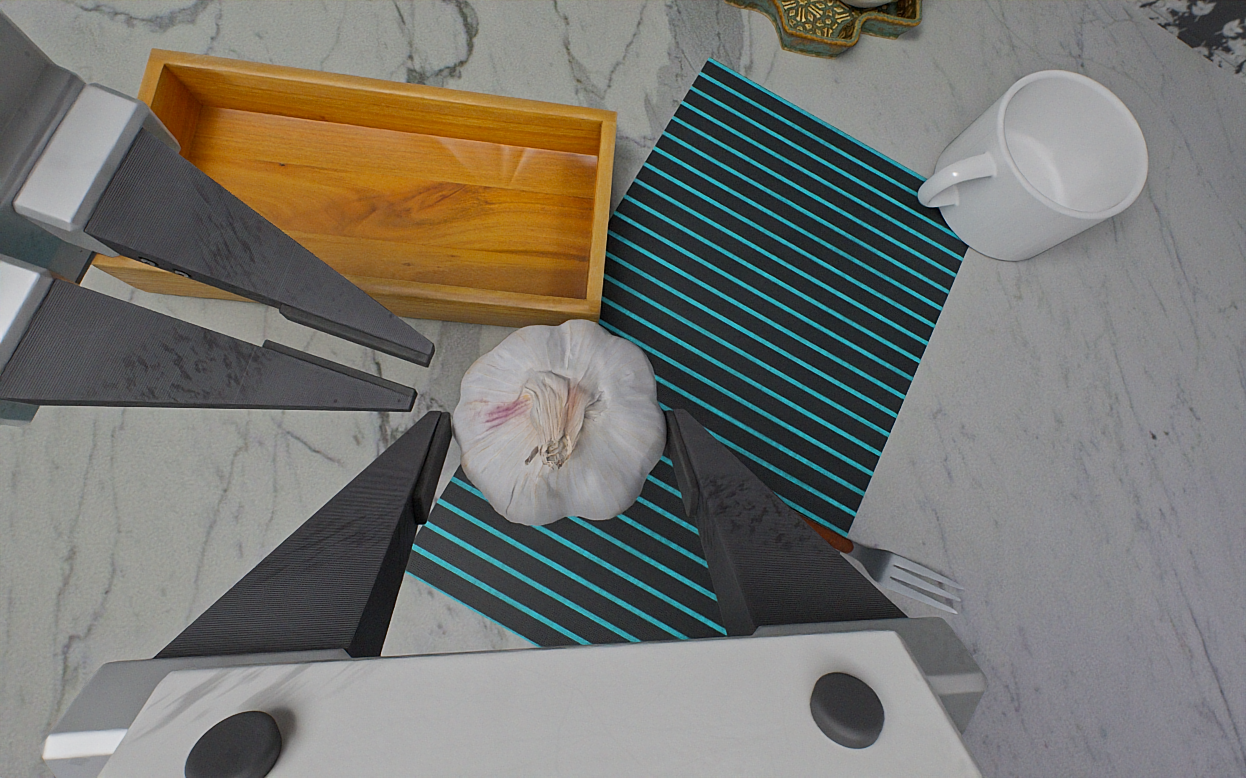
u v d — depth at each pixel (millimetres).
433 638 375
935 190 435
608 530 400
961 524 432
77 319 112
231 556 371
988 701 407
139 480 374
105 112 116
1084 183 474
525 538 393
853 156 486
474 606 380
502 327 423
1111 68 540
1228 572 448
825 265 462
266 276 123
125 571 363
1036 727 407
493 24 474
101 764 65
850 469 429
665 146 467
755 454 423
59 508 366
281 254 125
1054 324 476
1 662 346
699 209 459
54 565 359
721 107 481
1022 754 402
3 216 110
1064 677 417
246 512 378
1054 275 486
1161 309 491
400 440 126
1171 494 456
